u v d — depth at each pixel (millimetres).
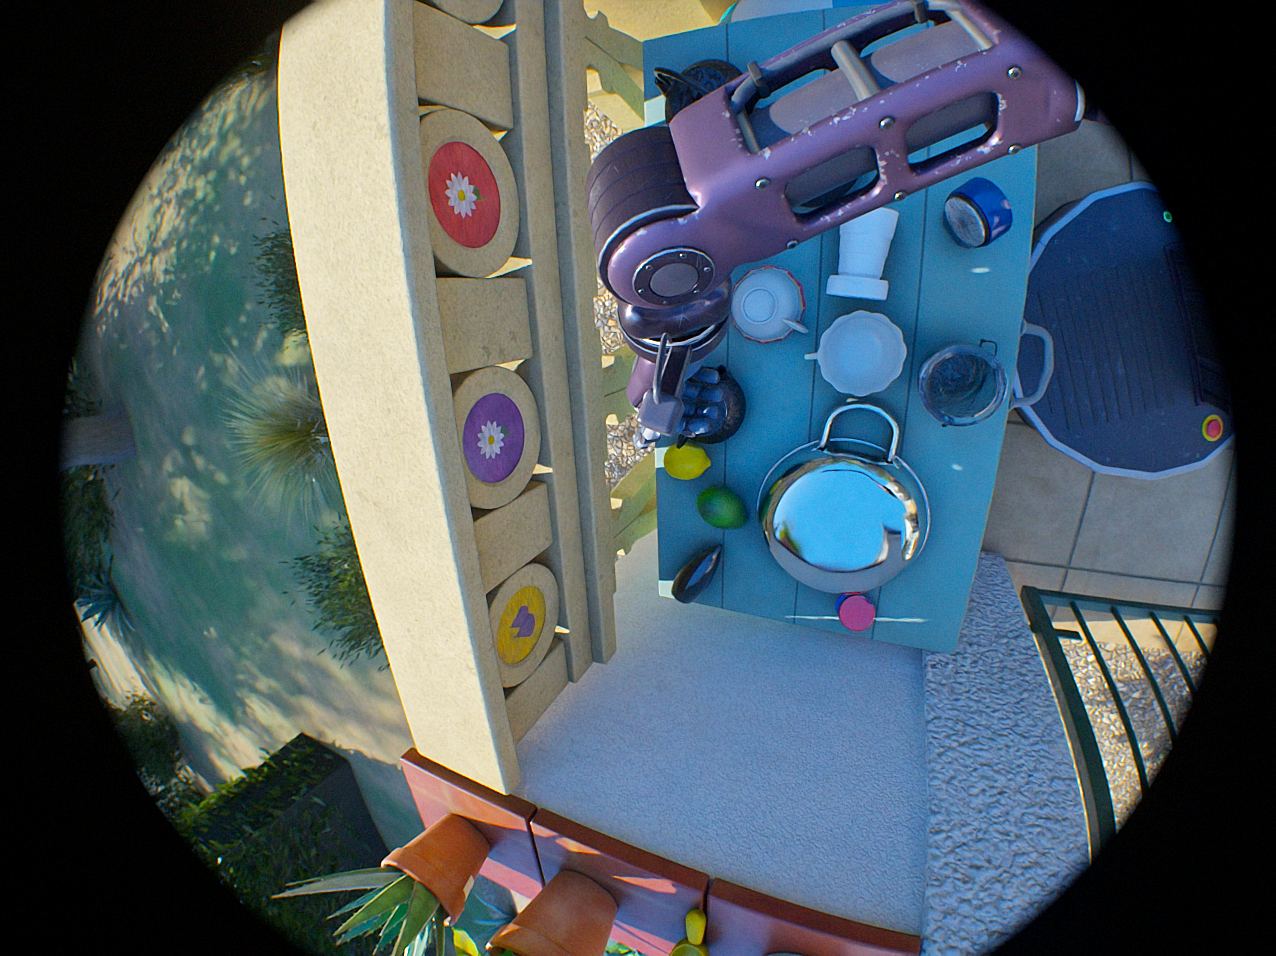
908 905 471
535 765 679
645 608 1034
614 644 850
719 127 186
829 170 188
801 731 719
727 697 791
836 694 785
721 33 602
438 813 680
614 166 206
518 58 502
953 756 639
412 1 337
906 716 731
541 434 655
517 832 601
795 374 718
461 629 514
